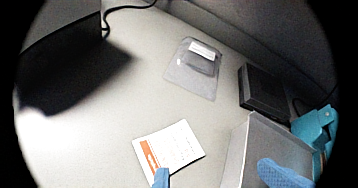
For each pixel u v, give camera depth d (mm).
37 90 206
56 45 206
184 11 438
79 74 247
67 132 192
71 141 188
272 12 356
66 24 201
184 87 307
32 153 160
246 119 313
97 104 229
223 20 423
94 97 233
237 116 309
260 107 314
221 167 236
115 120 225
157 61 324
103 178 178
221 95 329
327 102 435
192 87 314
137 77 283
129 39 335
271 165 126
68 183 160
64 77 234
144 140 217
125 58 300
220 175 228
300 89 456
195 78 333
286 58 425
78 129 199
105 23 337
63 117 201
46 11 157
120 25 354
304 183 88
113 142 206
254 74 355
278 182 113
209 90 326
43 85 214
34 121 182
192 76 333
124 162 197
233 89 354
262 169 139
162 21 423
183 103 283
